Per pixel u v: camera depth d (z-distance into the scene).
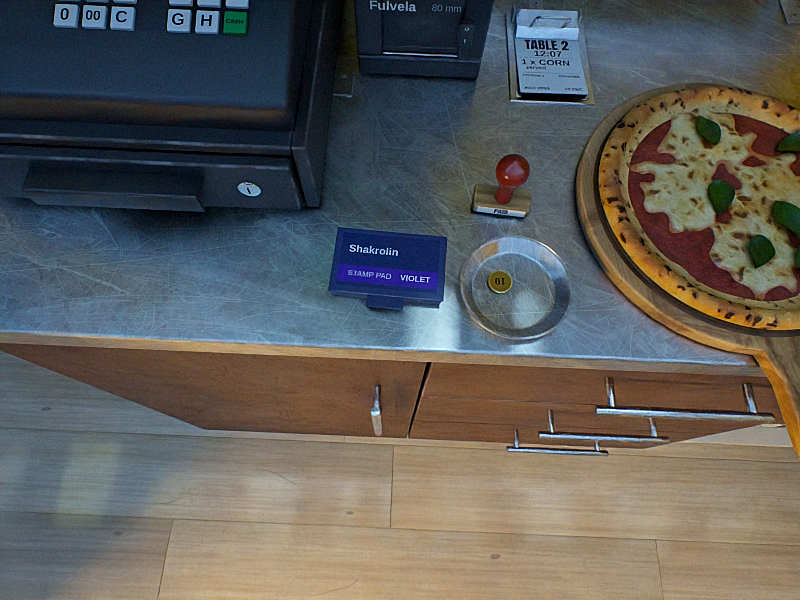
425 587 1.193
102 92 0.421
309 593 1.184
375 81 0.604
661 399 0.678
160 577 1.190
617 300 0.502
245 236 0.521
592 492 1.279
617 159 0.522
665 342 0.486
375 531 1.236
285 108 0.425
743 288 0.484
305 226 0.527
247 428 1.159
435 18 0.530
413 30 0.545
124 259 0.509
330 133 0.573
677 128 0.553
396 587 1.191
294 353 0.503
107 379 0.704
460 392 0.689
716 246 0.498
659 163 0.538
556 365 0.504
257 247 0.517
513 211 0.523
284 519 1.242
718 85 0.588
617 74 0.615
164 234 0.520
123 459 1.288
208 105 0.424
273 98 0.422
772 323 0.460
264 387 0.712
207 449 1.301
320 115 0.509
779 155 0.544
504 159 0.476
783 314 0.462
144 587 1.182
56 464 1.281
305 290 0.500
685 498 1.278
